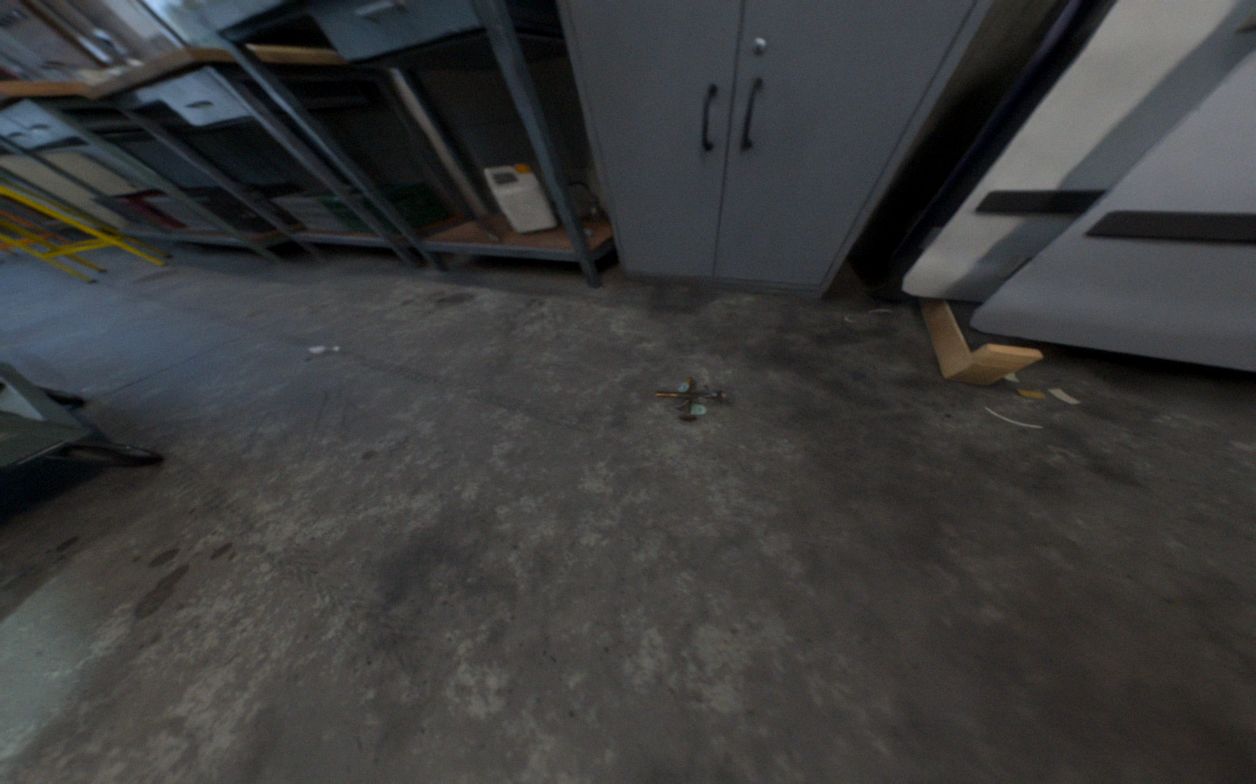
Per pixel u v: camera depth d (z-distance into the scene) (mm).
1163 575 383
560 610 413
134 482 647
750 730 320
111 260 2234
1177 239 433
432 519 526
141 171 1276
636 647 378
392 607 433
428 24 574
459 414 711
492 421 685
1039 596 379
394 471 608
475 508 534
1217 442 502
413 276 1419
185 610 454
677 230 892
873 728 314
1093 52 422
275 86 822
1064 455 509
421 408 739
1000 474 495
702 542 460
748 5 484
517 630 401
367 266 1591
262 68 795
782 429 599
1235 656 328
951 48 456
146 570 505
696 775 302
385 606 435
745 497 505
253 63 780
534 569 453
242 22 691
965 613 374
